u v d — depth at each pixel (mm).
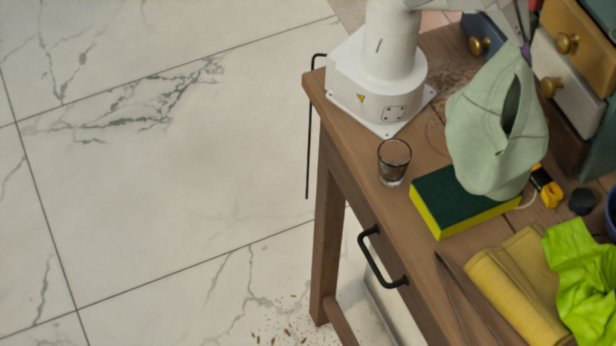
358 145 1389
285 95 2488
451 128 1042
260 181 2324
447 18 2677
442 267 1272
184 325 2087
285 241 2225
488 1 892
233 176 2330
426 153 1384
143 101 2462
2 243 2193
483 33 1451
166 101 2464
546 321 1192
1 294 2113
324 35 2621
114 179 2313
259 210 2274
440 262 1276
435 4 1231
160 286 2143
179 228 2236
